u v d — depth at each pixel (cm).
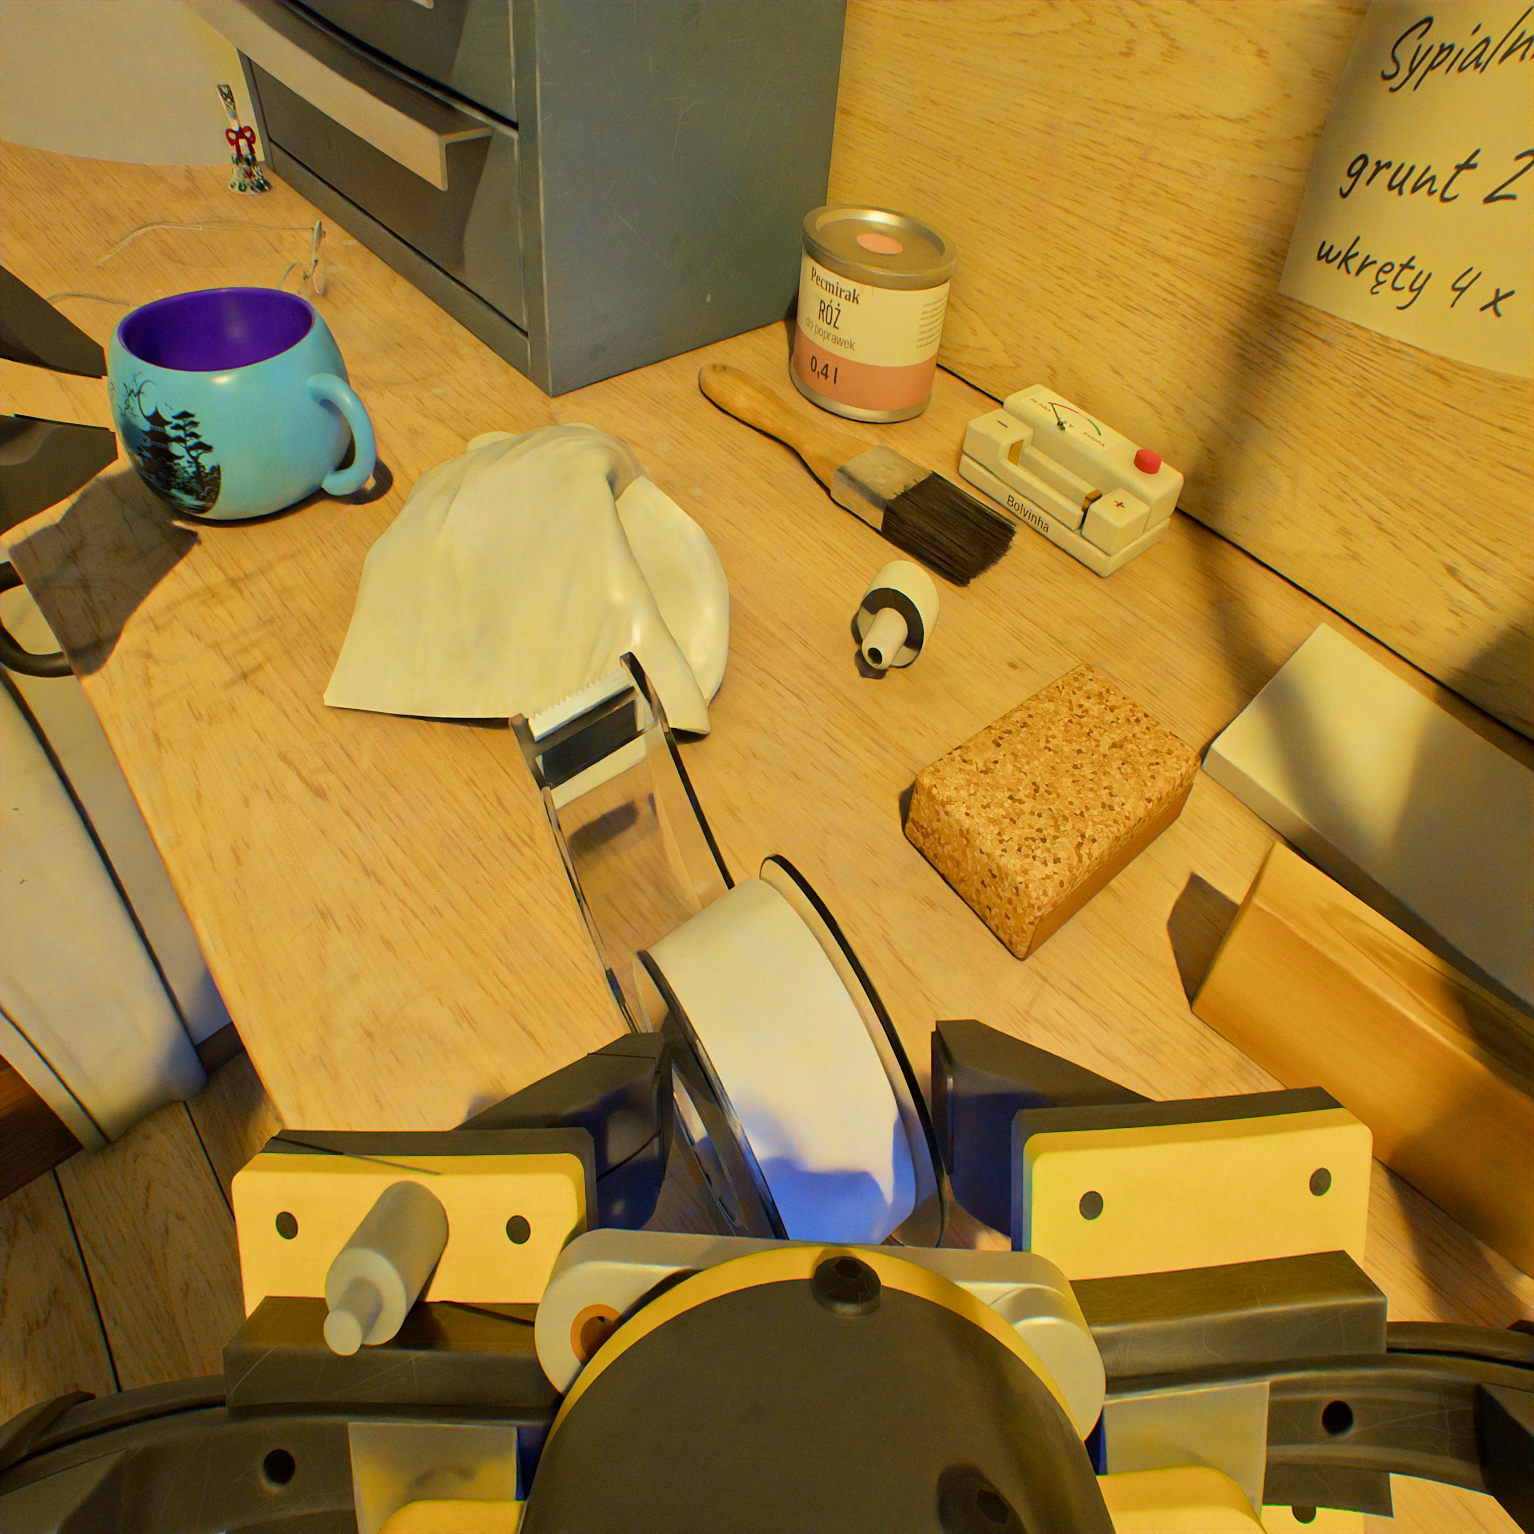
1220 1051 30.7
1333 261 43.7
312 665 36.8
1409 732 41.8
